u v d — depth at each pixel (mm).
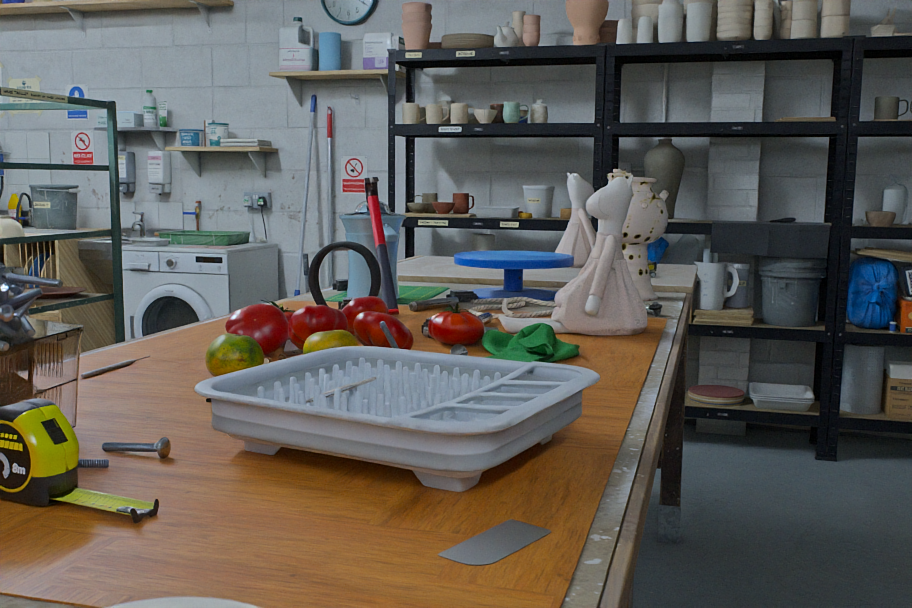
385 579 670
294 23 4815
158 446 944
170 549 719
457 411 902
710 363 4455
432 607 626
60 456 807
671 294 2415
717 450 4208
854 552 3057
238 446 997
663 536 3127
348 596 642
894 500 3566
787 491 3657
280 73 4767
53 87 5389
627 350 1592
